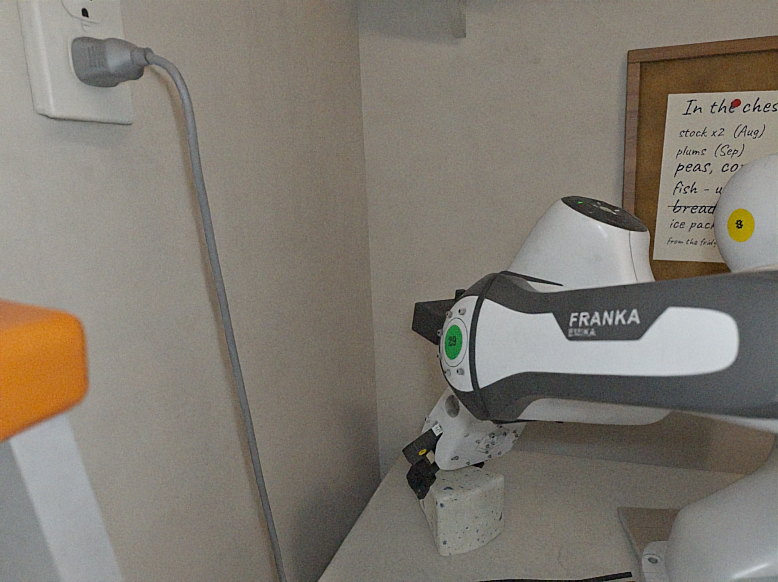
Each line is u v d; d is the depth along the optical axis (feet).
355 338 2.859
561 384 1.047
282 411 2.174
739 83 2.346
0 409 0.538
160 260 1.529
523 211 2.737
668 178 2.491
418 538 2.104
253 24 1.927
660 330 0.887
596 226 1.419
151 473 1.515
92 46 1.162
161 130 1.522
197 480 1.699
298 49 2.230
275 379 2.119
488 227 2.803
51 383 0.589
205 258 1.711
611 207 1.538
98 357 1.340
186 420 1.645
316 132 2.394
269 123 2.038
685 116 2.425
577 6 2.495
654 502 2.263
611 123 2.546
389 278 3.013
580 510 2.231
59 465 0.621
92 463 1.331
